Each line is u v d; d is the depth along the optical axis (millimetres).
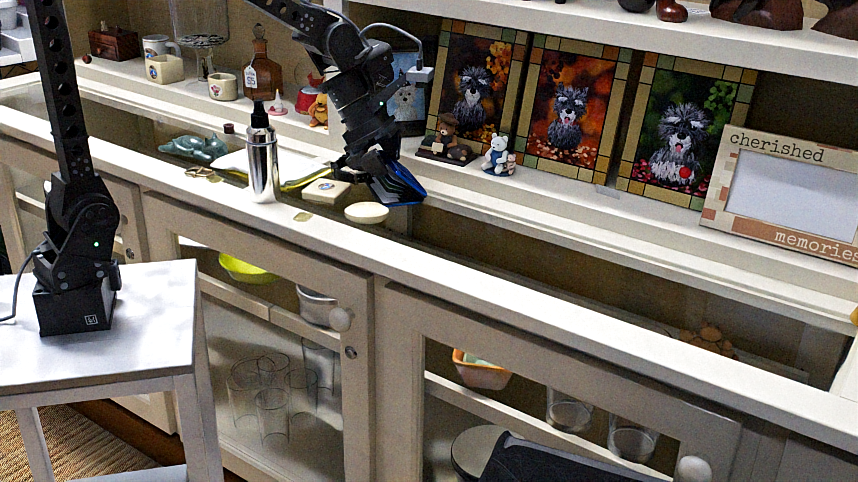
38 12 948
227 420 1783
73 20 1935
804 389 908
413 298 1200
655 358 955
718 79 1199
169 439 1806
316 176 1410
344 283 1276
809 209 1123
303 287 1479
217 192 1351
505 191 1335
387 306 1239
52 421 1995
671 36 1084
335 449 1708
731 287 1120
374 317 1296
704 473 978
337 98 1300
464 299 1087
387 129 1326
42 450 1367
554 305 1055
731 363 949
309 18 1206
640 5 1152
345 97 1295
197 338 1335
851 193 1092
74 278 1071
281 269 1355
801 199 1127
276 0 1157
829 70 989
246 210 1291
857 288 1067
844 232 1103
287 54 1786
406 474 1366
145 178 1415
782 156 1123
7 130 1634
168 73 1772
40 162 1686
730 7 1122
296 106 1631
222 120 1670
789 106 1224
